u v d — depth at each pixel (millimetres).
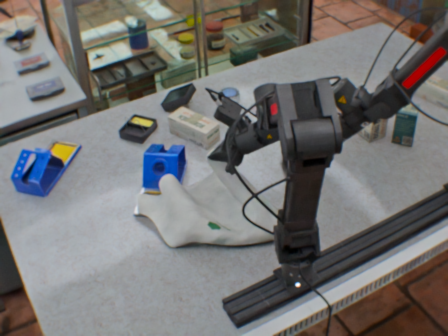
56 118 1736
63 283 1189
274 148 1508
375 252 1198
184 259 1233
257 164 1462
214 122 1510
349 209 1329
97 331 1096
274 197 1369
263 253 1239
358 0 3936
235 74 1790
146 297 1158
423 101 1651
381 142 1512
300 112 899
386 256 1217
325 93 883
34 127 1705
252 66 1823
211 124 1503
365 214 1315
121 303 1148
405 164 1442
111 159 1497
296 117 868
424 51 1127
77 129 1603
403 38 1944
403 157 1463
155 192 1382
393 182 1393
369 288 1185
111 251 1256
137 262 1230
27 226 1319
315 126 864
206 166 1463
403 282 2094
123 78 2059
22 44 1978
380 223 1250
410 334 1920
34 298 1159
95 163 1487
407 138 1480
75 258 1242
